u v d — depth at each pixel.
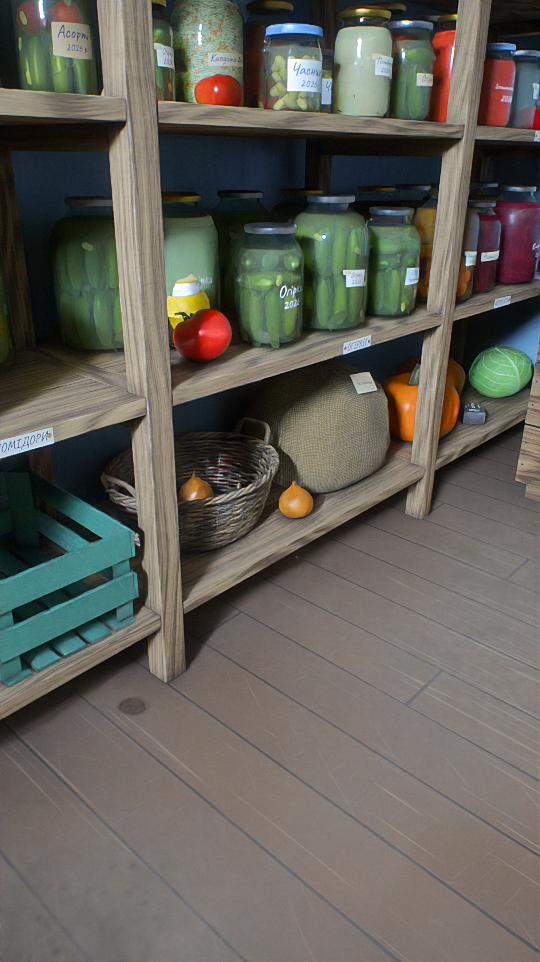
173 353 1.169
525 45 2.027
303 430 1.456
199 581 1.197
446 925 0.807
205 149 1.432
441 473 1.958
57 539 1.215
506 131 1.466
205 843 0.899
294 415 1.461
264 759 1.025
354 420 1.471
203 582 1.194
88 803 0.952
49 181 1.207
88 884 0.847
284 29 1.045
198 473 1.600
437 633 1.301
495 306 1.670
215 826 0.922
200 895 0.836
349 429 1.465
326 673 1.197
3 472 1.214
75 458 1.418
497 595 1.416
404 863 0.877
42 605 1.128
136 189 0.847
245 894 0.838
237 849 0.892
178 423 1.602
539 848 0.899
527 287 1.807
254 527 1.372
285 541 1.324
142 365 0.939
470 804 0.958
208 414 1.666
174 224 1.199
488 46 1.494
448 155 1.383
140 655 1.234
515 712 1.118
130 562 1.250
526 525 1.688
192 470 1.615
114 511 1.426
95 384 1.008
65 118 0.759
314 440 1.449
